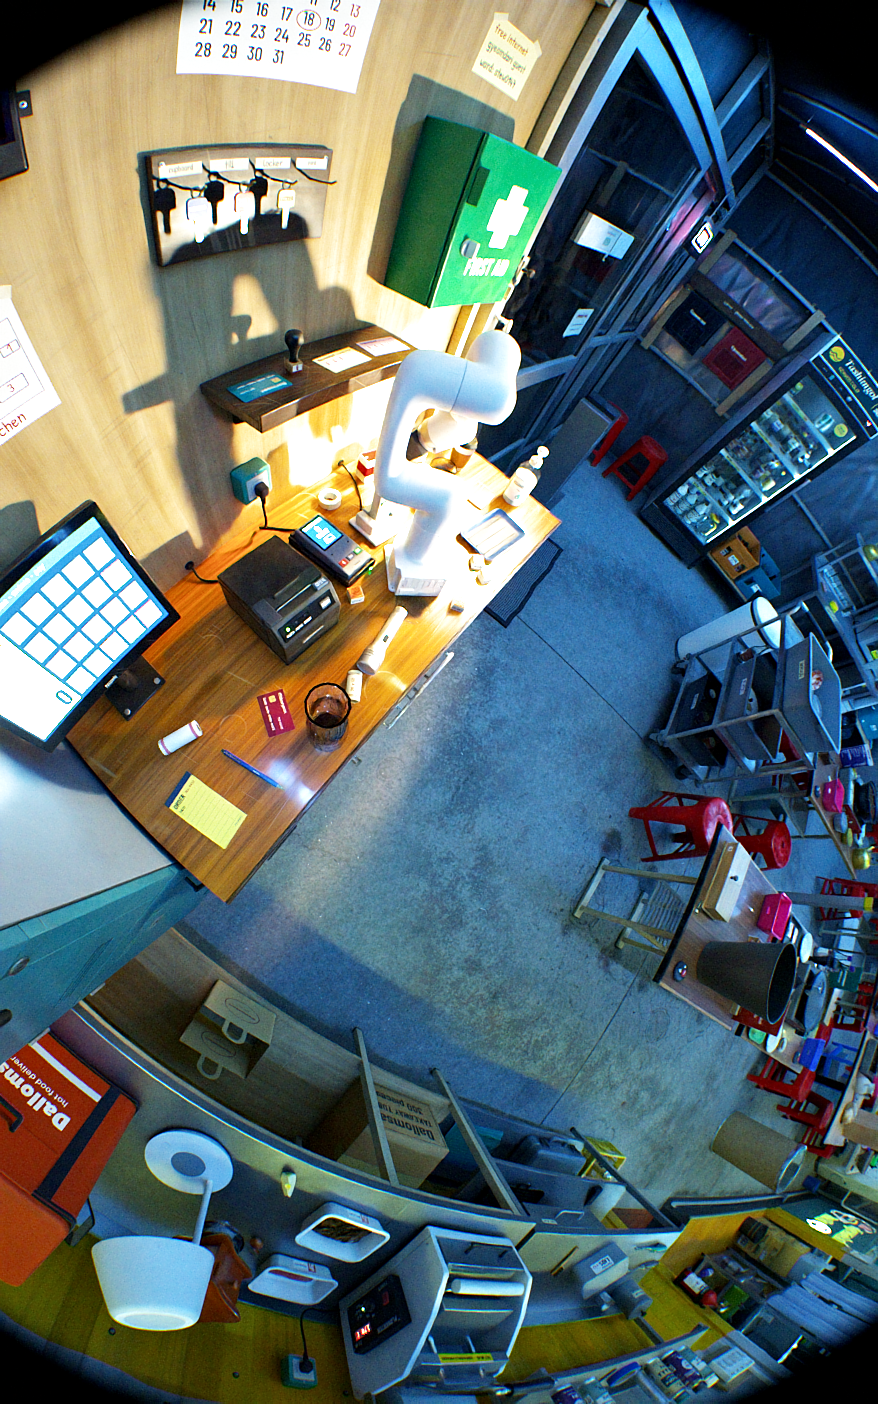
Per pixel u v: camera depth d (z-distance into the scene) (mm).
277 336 413
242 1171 421
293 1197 426
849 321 943
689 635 2313
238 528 726
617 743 2023
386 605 803
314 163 189
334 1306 306
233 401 392
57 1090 304
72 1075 352
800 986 1065
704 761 1856
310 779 671
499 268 456
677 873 1949
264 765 652
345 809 1522
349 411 705
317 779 675
